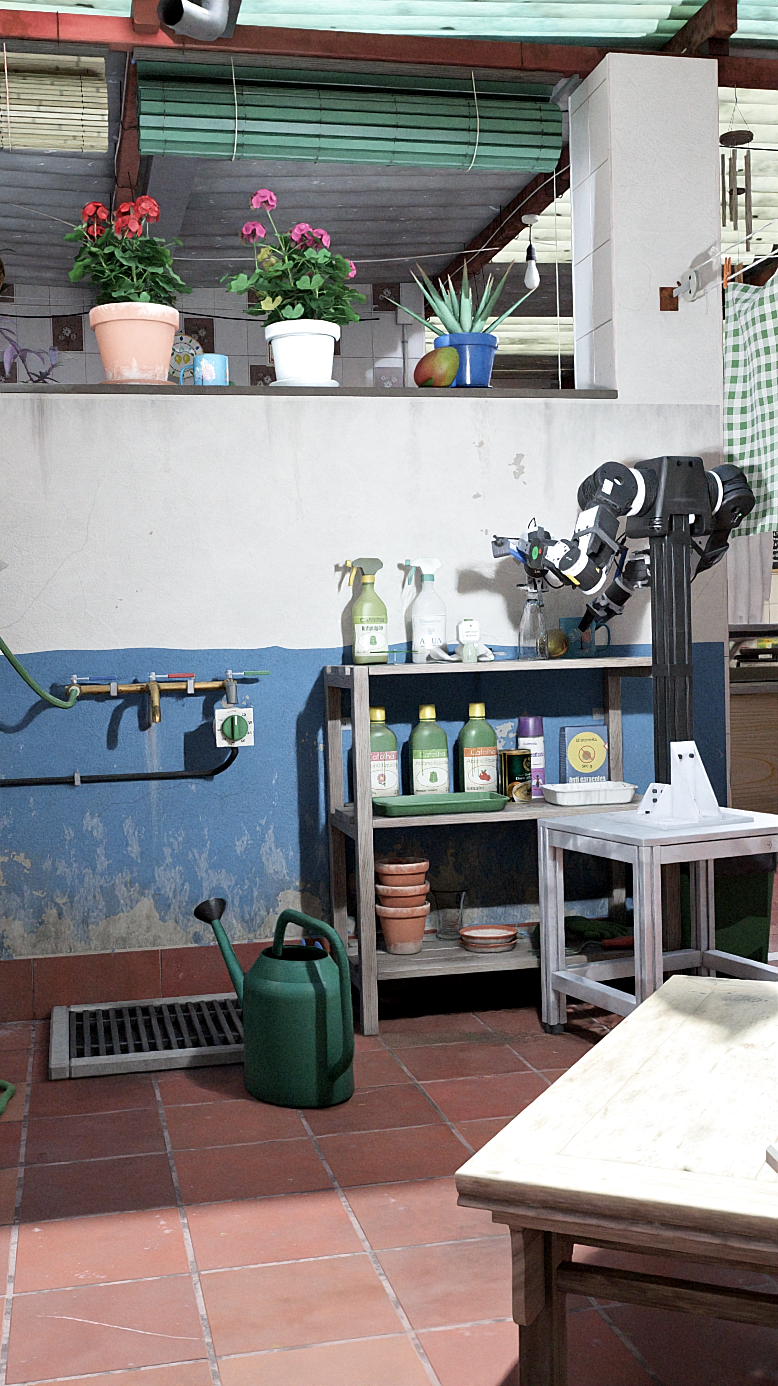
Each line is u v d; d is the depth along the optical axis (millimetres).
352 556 3544
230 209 5456
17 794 3389
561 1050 3039
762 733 5392
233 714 3332
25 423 3366
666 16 3935
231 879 3505
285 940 3535
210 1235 2130
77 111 3488
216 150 3621
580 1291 1552
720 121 4784
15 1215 2229
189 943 3488
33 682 3192
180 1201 2267
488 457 3610
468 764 3483
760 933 3506
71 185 5006
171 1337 1816
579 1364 1719
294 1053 2696
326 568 3531
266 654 3504
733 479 3082
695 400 3725
